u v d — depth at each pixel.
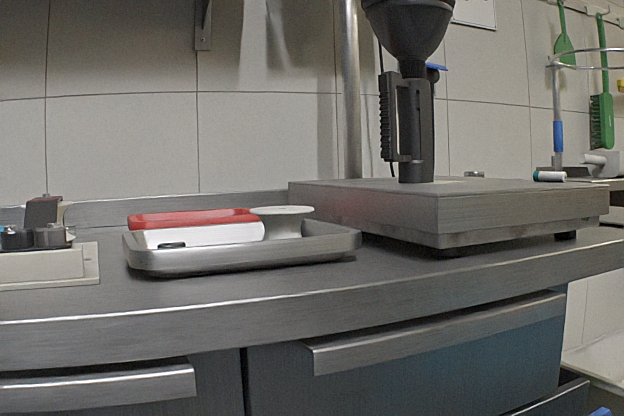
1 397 0.330
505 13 1.253
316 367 0.431
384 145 0.648
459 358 0.537
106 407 0.396
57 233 0.460
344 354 0.440
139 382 0.373
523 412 0.592
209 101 0.978
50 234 0.457
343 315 0.441
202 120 0.976
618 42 1.474
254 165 1.024
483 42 1.227
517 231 0.557
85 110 0.887
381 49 1.022
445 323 0.484
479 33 1.220
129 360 0.374
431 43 0.651
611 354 1.413
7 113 0.828
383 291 0.455
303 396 0.467
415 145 0.671
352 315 0.445
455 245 0.523
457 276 0.487
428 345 0.475
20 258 0.431
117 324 0.368
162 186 0.957
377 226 0.626
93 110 0.893
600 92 1.436
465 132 1.220
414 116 0.668
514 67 1.274
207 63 0.970
